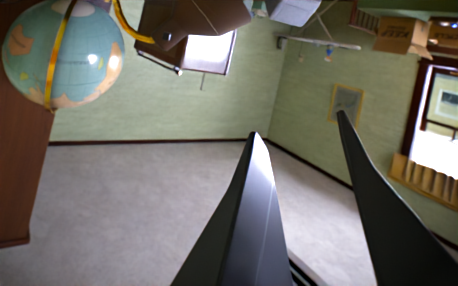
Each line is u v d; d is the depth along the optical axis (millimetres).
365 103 3840
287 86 4869
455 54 3150
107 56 776
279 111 4900
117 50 814
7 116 1044
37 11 743
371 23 3596
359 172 89
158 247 2082
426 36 3171
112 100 3482
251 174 114
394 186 3409
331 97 4226
